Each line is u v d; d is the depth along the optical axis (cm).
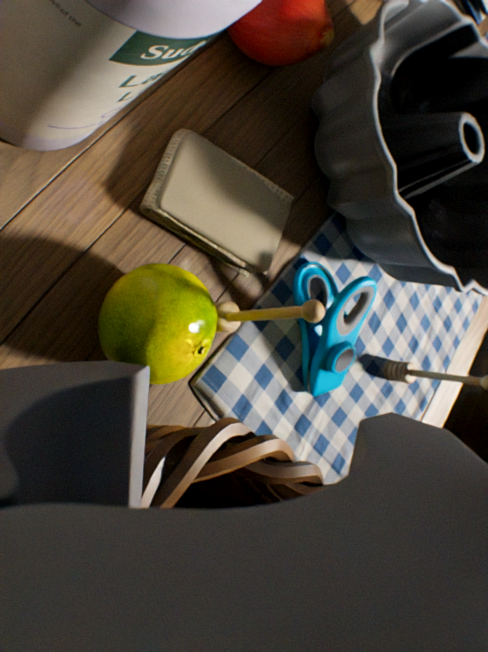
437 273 37.6
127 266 31.8
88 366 11.0
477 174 49.9
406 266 39.7
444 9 38.7
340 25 43.3
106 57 17.0
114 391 9.8
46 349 28.8
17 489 5.1
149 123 32.3
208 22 15.4
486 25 62.0
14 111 22.6
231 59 36.1
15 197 27.4
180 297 26.9
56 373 9.3
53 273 28.9
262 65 37.9
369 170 34.1
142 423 12.6
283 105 39.2
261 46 32.6
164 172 31.5
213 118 35.3
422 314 50.5
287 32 31.3
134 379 10.6
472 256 46.2
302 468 22.2
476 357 233.4
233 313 32.5
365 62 31.5
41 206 28.4
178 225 32.3
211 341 29.0
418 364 50.2
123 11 14.2
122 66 17.7
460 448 8.9
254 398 37.6
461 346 56.0
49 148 27.5
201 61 34.5
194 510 5.2
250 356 37.4
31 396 7.5
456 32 41.8
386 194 32.8
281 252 39.3
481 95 46.0
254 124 37.5
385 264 42.0
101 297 30.8
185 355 27.4
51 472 8.1
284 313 28.3
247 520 5.1
